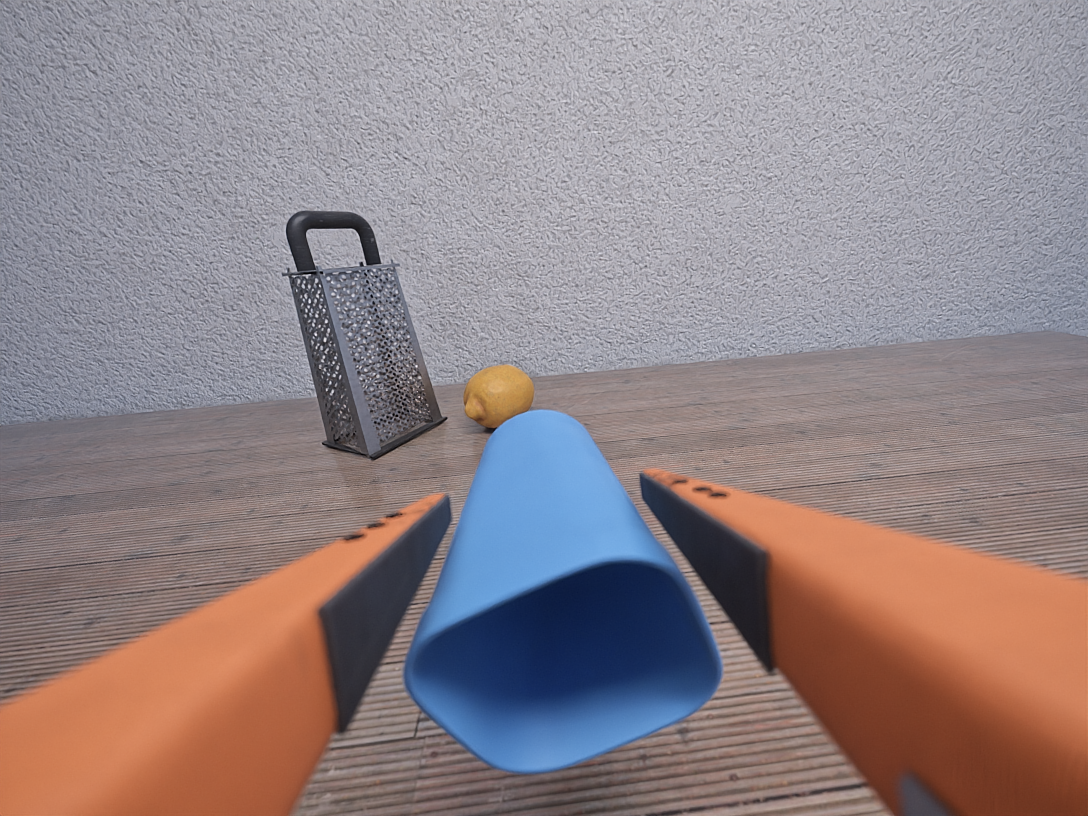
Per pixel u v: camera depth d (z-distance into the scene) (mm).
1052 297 754
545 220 624
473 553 91
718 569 58
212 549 302
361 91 540
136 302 619
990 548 251
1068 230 705
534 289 664
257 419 551
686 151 603
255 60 518
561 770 160
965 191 662
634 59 553
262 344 660
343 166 572
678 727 172
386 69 533
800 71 575
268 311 641
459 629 105
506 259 641
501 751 99
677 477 88
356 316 389
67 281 599
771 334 733
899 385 505
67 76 508
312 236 604
